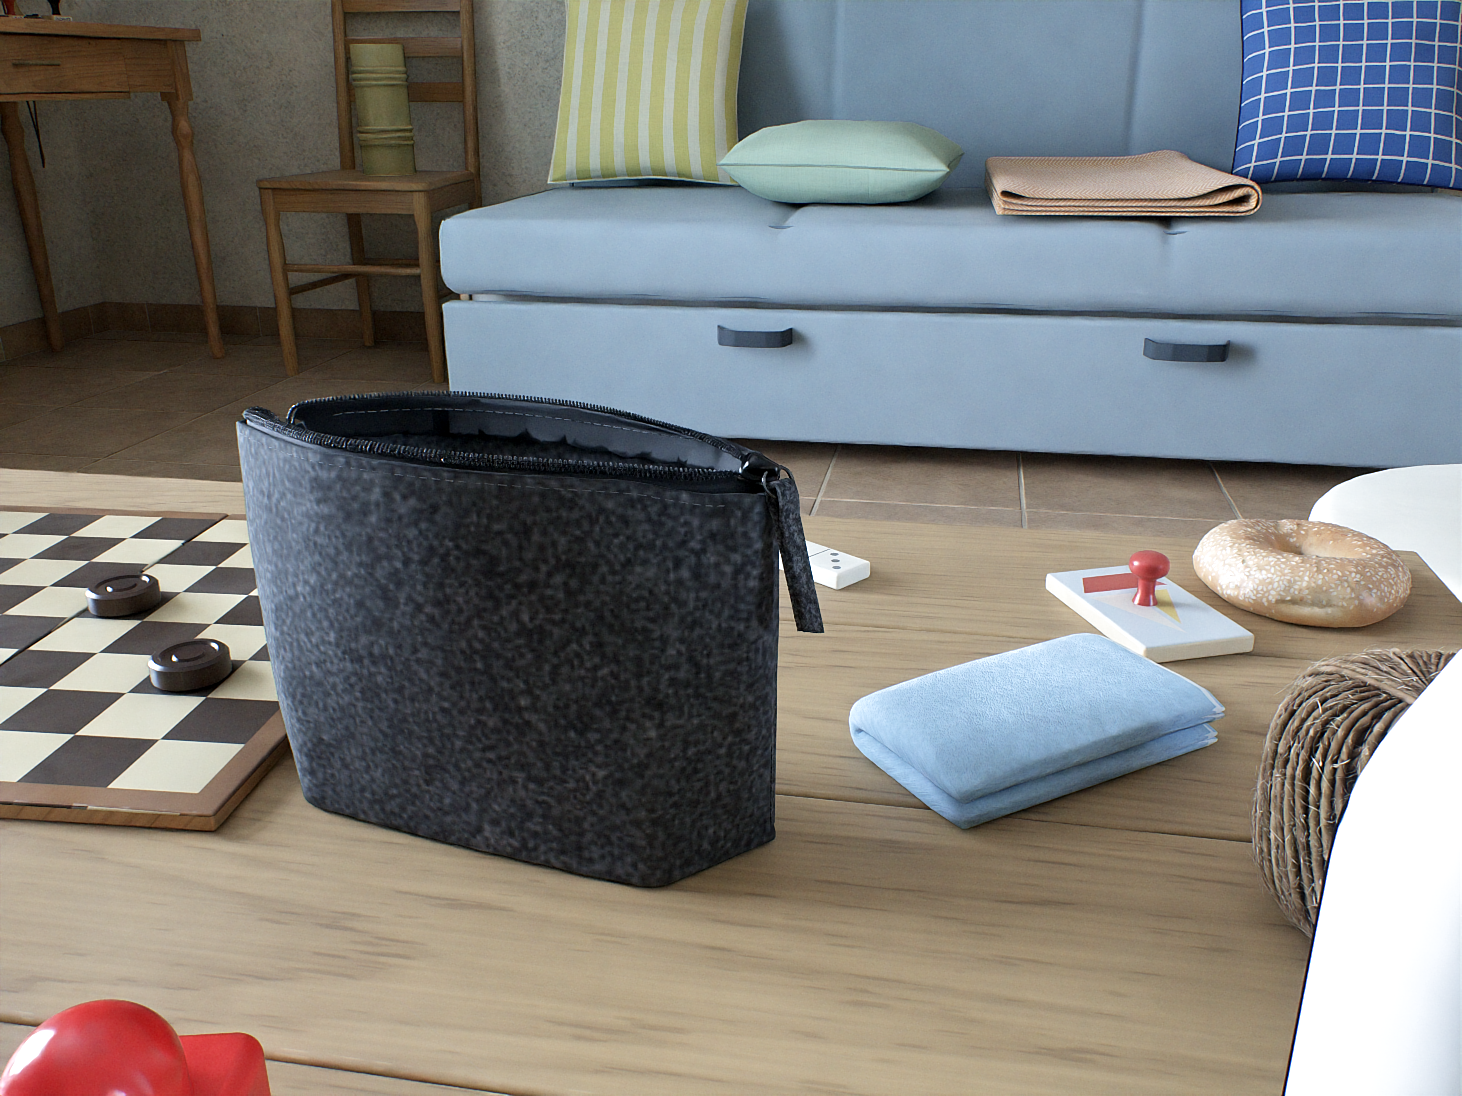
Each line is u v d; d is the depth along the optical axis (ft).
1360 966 0.670
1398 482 3.210
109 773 1.336
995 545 2.028
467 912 1.146
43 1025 0.741
